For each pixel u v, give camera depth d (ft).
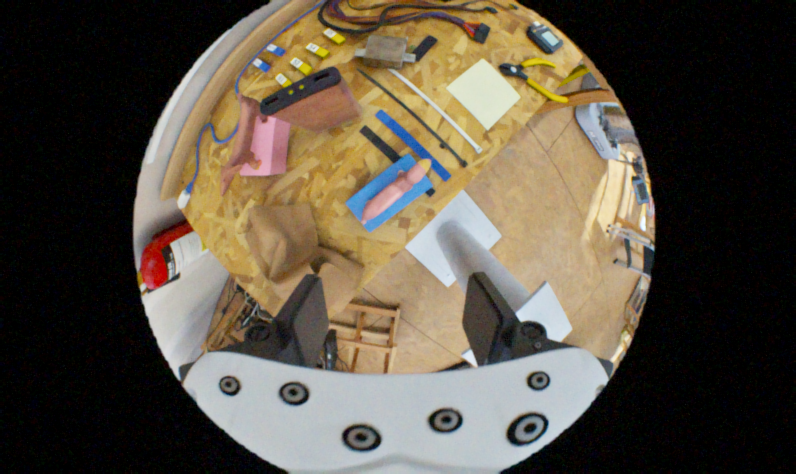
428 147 0.971
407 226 1.069
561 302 4.291
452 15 0.702
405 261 3.948
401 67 0.838
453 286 4.088
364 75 0.870
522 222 3.757
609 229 3.683
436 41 0.806
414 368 4.702
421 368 4.705
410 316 4.265
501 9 0.675
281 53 0.790
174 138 0.729
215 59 0.564
